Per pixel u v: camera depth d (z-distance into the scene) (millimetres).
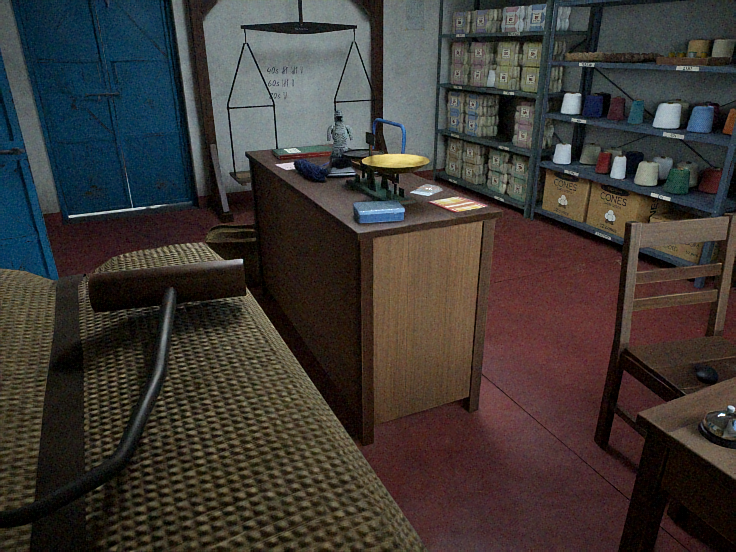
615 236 4048
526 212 4855
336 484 252
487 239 2030
